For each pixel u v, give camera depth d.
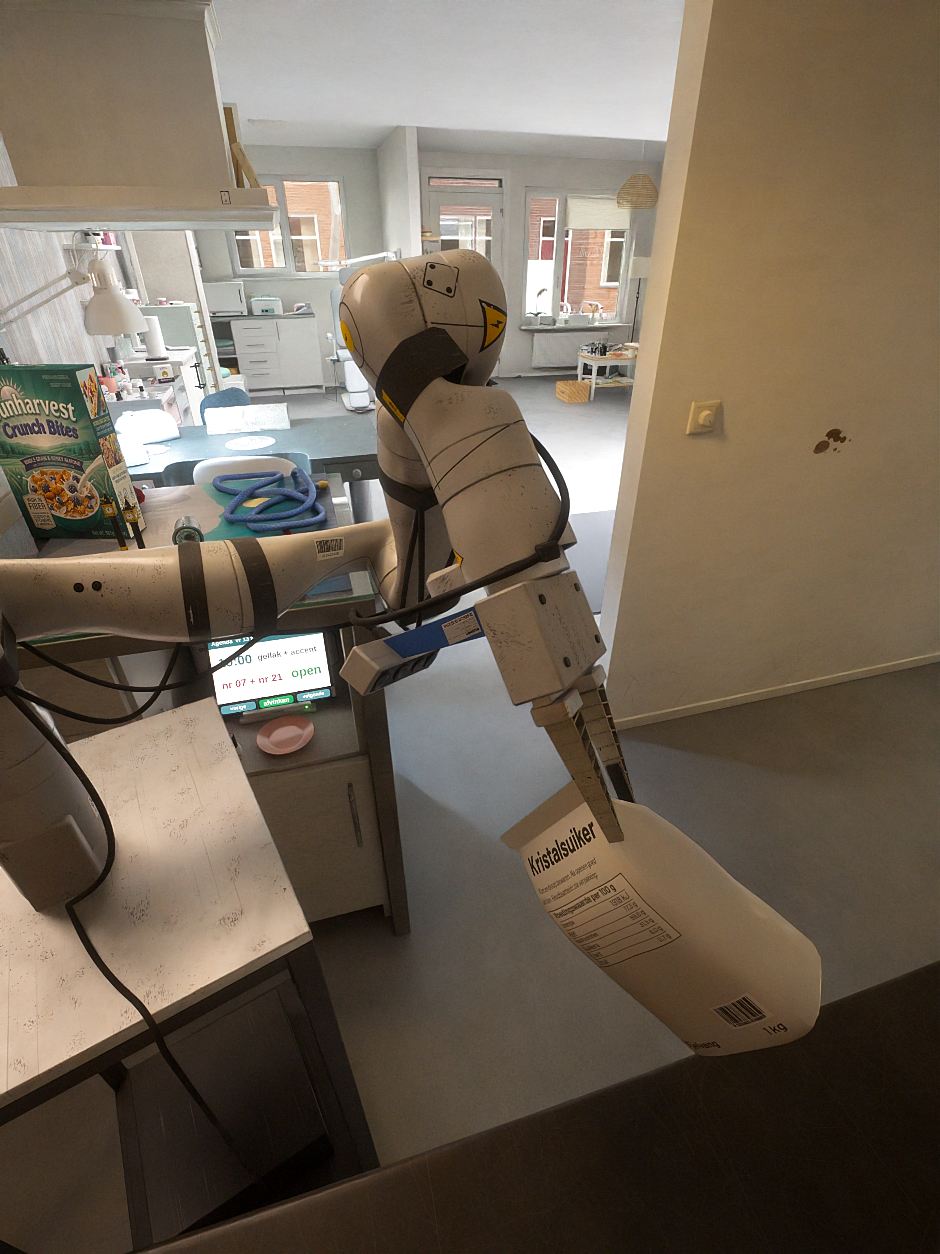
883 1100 0.456
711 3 1.050
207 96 1.641
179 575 0.494
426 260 0.339
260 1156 0.888
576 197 7.252
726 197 1.235
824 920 1.468
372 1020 1.277
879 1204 0.404
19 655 0.802
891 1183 0.413
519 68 2.113
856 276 1.412
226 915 0.543
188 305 4.093
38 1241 0.972
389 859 1.266
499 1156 0.429
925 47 1.179
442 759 1.948
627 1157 0.429
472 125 3.035
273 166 6.236
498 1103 1.148
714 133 1.163
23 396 0.941
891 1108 0.451
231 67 2.077
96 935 0.525
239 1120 0.926
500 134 5.670
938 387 1.664
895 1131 0.439
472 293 0.341
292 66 2.077
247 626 0.541
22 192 1.509
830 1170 0.420
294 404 6.647
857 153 1.258
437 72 2.160
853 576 1.996
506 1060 1.212
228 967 0.503
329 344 7.316
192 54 1.586
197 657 1.312
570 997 1.317
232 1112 0.935
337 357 6.259
